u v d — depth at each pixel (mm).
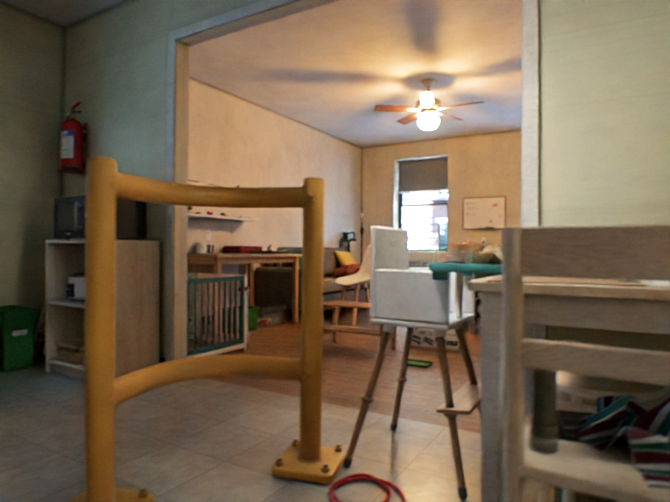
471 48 4029
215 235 5102
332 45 4000
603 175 1798
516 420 782
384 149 7801
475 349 3870
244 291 3738
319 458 1736
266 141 5834
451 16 3476
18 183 3393
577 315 1005
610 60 1785
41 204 3535
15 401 2441
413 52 4127
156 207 3102
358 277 5511
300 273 5257
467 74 4630
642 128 1732
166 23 3064
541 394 839
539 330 1808
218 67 4499
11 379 2849
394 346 3831
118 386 1430
